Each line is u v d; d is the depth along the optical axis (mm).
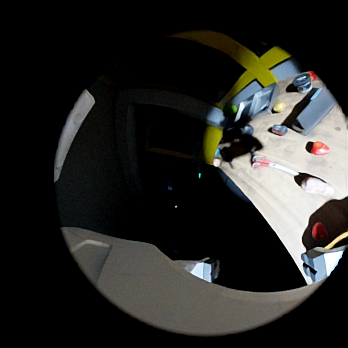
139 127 1099
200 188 4150
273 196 178
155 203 3422
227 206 1501
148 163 2155
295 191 113
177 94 444
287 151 137
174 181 5448
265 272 338
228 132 529
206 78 1057
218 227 1643
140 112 875
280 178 162
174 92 419
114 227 533
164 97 427
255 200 245
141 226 1443
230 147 481
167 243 5758
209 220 2239
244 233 897
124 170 778
